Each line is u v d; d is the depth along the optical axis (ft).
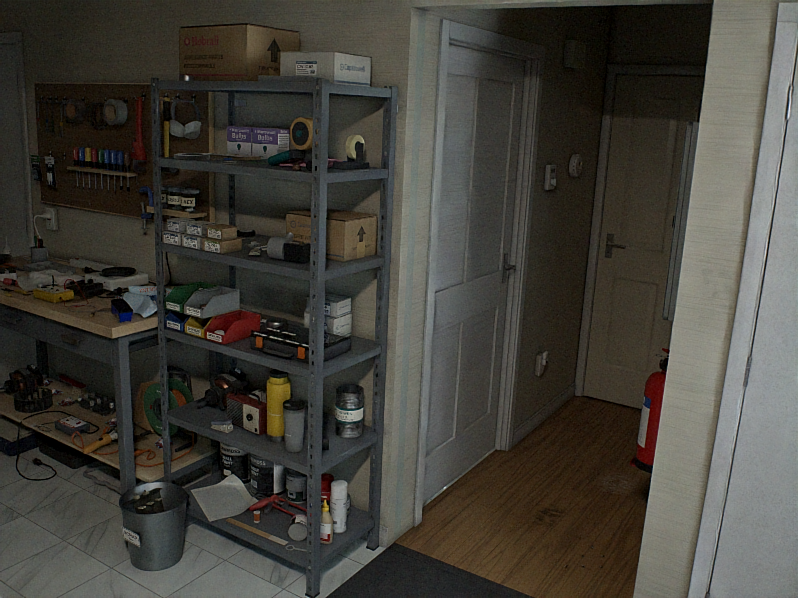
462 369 11.482
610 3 7.358
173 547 9.239
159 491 9.544
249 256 8.624
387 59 8.631
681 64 13.565
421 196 9.218
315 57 8.039
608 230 14.888
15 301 10.181
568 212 13.775
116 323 9.263
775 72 6.453
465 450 12.089
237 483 10.465
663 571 7.903
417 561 9.691
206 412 9.878
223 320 9.311
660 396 9.011
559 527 10.654
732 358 7.093
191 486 10.408
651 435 9.160
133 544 9.105
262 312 10.455
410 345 9.603
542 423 14.316
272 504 9.893
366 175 8.343
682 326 7.346
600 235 15.022
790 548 7.145
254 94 9.825
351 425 9.298
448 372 11.190
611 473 12.374
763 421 7.085
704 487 7.505
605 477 12.226
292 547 9.075
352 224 8.566
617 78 14.250
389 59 8.616
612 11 14.061
